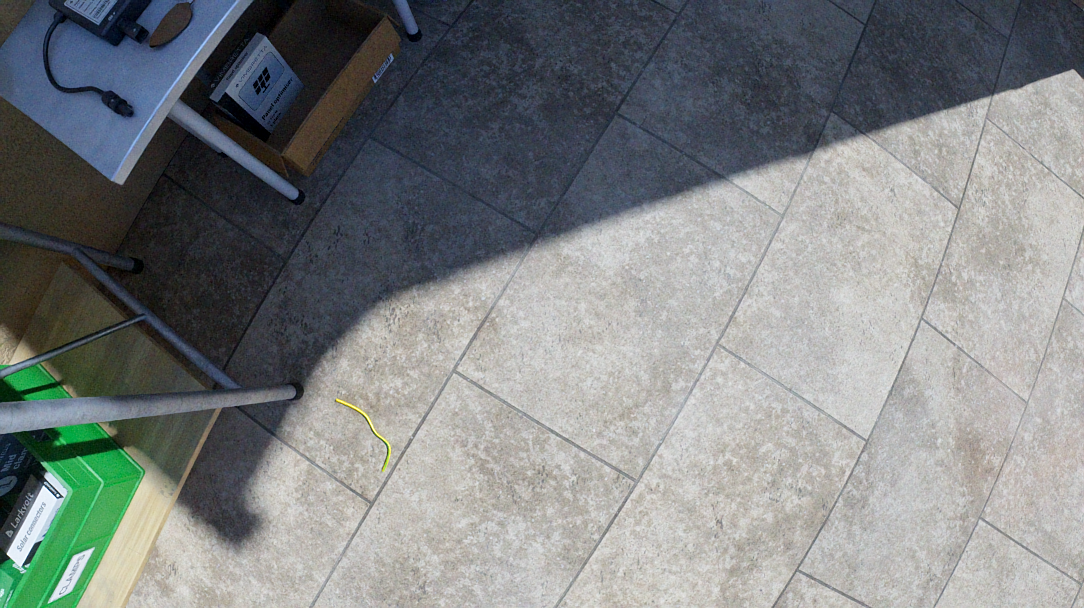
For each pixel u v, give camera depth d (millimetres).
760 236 1022
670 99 1051
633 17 1072
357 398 979
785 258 1017
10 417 338
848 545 955
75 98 520
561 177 1029
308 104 1038
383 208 1019
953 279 1019
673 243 1018
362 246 1010
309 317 994
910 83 1070
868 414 985
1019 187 1048
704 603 942
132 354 755
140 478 719
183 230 1011
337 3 973
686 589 945
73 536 613
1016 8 1108
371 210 1018
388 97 1045
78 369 751
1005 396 991
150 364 754
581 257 1012
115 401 471
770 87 1058
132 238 1008
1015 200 1044
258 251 1007
